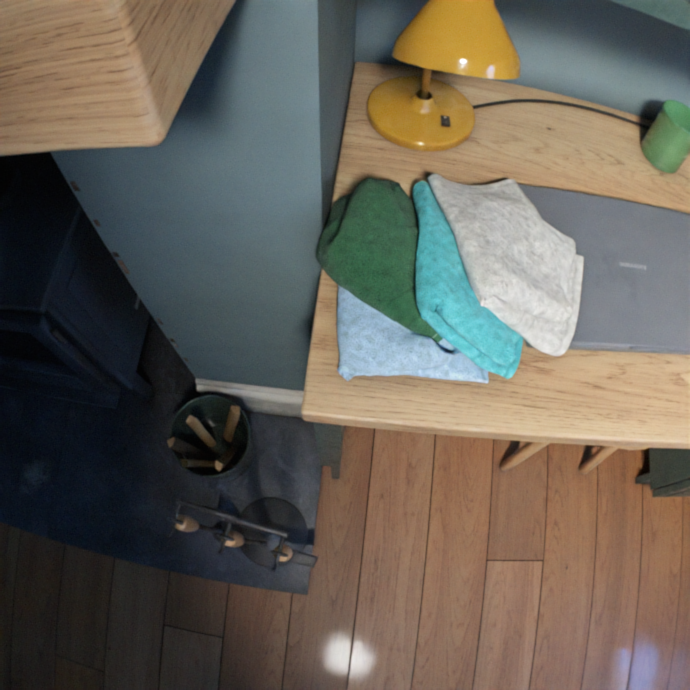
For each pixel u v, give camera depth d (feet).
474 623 3.603
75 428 4.074
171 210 1.856
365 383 1.804
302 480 3.997
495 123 2.333
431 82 2.356
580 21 2.002
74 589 3.565
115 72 0.538
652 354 1.877
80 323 2.933
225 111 1.376
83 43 0.488
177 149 1.537
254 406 4.068
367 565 3.788
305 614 3.620
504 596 3.691
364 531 3.895
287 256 2.100
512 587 3.719
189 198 1.782
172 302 2.604
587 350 1.875
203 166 1.613
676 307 1.878
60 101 0.578
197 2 0.659
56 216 2.607
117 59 0.518
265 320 2.697
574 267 1.909
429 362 1.679
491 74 1.232
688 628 3.477
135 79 0.556
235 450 3.932
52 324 2.723
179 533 3.788
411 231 1.767
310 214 1.823
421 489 4.032
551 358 1.858
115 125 0.629
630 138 2.373
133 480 3.933
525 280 1.672
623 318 1.847
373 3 2.133
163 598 3.605
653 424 1.762
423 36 1.230
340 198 2.042
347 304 1.798
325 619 3.609
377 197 1.759
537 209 2.030
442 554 3.827
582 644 3.496
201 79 1.260
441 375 1.772
